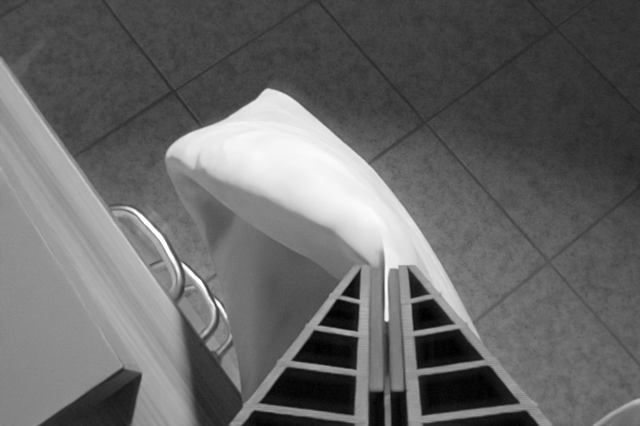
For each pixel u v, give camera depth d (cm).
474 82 126.2
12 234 35.2
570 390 110.0
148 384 36.7
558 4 131.5
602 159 122.1
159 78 125.2
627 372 111.0
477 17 130.3
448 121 123.7
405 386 8.9
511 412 8.0
